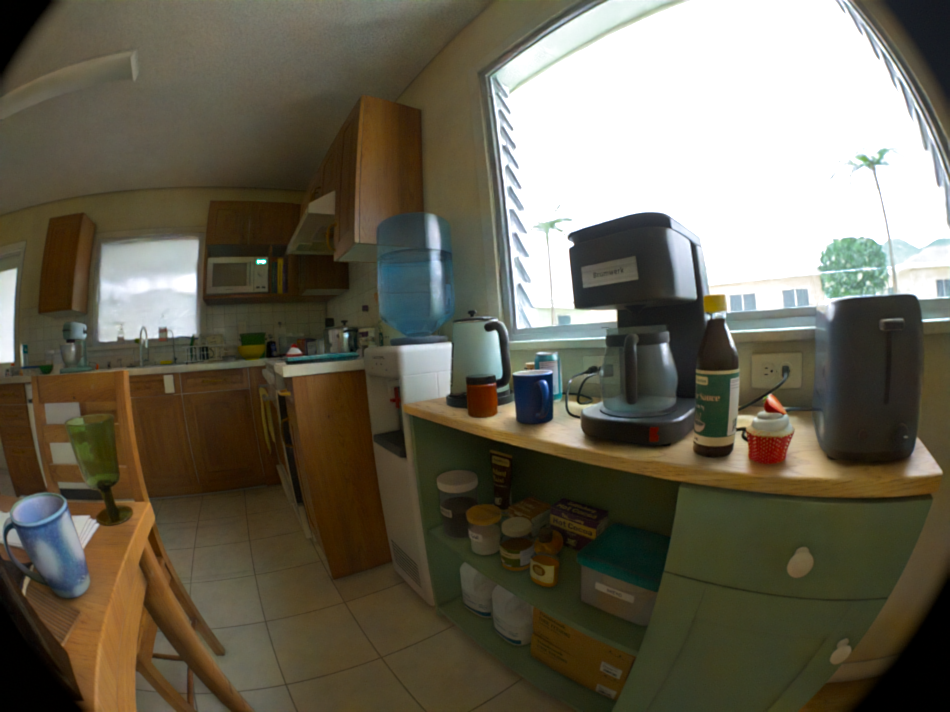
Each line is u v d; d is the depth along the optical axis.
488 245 1.100
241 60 1.011
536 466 0.971
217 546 1.153
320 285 2.172
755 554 0.236
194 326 2.193
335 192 1.493
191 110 1.203
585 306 0.490
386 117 1.323
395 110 1.351
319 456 1.124
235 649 0.567
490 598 0.836
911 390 0.114
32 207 0.844
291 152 2.041
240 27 0.795
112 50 0.423
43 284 0.968
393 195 1.349
